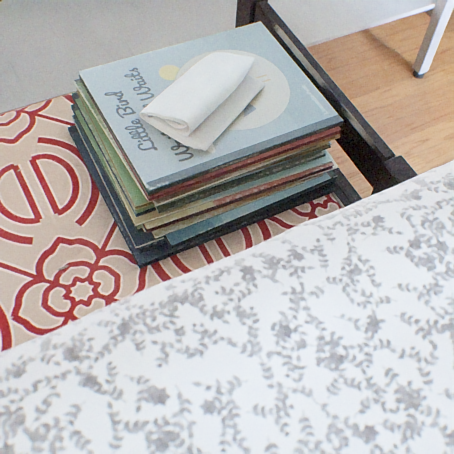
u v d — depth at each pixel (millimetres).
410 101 1746
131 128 791
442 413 418
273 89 861
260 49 905
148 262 827
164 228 810
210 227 824
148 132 791
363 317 454
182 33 1472
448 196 532
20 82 1338
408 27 1926
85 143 891
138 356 423
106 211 868
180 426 393
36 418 393
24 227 839
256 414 404
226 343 431
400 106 1732
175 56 876
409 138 1668
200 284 470
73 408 398
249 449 391
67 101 981
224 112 811
